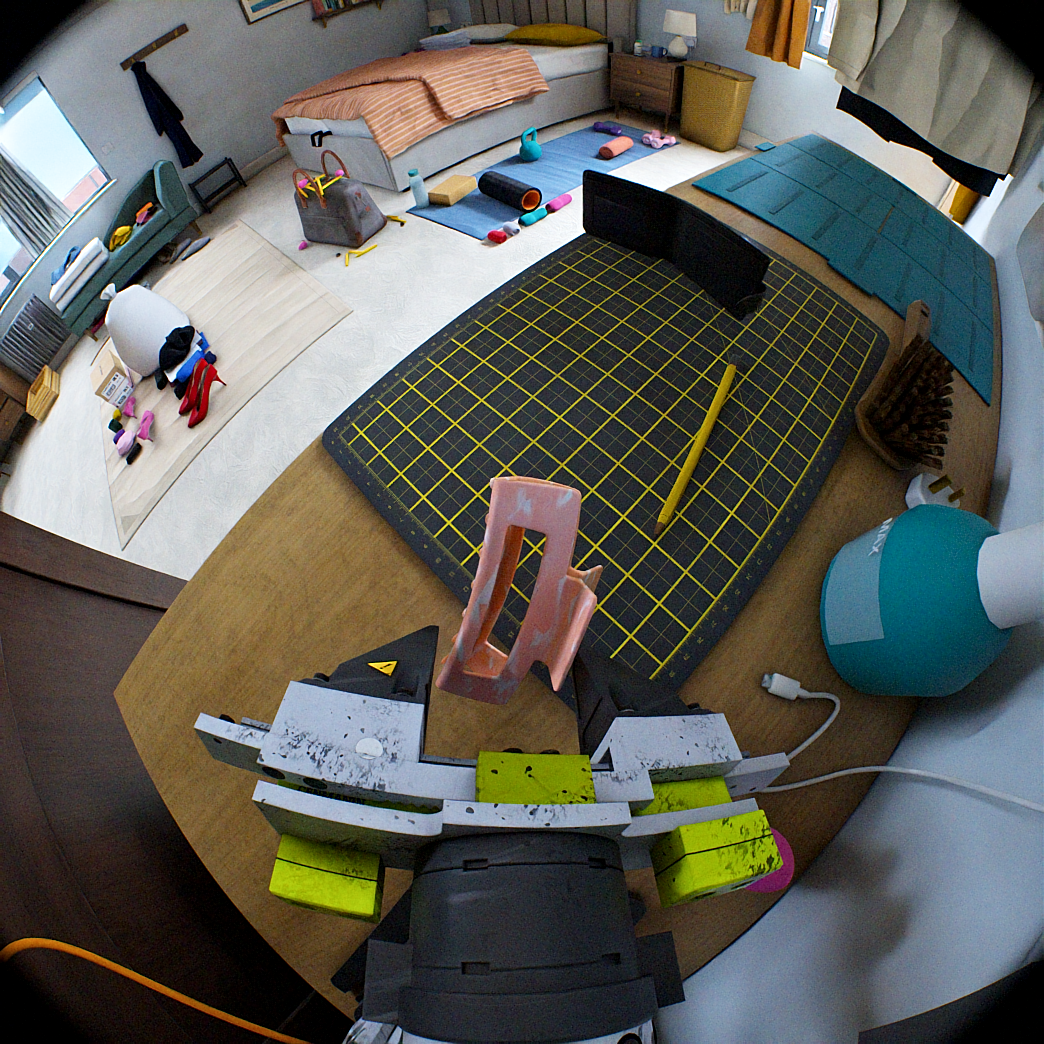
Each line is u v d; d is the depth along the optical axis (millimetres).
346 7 1447
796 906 149
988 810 82
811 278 310
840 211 355
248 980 193
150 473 1397
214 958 189
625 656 228
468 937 57
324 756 91
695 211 255
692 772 110
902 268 316
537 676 229
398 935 172
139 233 1722
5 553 275
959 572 122
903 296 300
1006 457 220
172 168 1553
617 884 74
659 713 129
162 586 644
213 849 201
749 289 263
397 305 1502
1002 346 279
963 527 130
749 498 249
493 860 72
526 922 59
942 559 131
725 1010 106
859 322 290
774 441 260
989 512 222
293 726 96
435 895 68
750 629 227
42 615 311
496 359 300
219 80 1462
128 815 256
